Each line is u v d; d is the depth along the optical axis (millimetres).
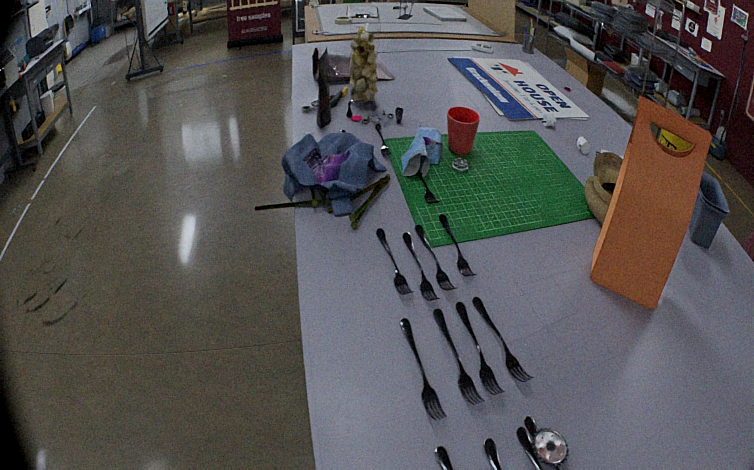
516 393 642
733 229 2739
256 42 5120
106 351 1553
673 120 634
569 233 973
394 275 835
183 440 1345
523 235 955
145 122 3403
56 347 1464
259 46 5108
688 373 643
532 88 1706
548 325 754
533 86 1728
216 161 2891
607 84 5167
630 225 741
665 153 663
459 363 671
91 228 2200
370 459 549
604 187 1129
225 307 1897
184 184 2649
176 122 3386
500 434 586
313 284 800
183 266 2065
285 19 6286
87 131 3304
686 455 508
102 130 3305
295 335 1827
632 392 628
